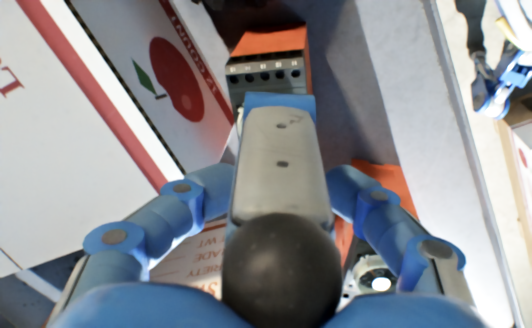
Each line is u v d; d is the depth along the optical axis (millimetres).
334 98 328
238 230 60
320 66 315
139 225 126
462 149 340
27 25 191
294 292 52
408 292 55
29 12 188
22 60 200
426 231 132
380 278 281
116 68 204
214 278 332
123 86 204
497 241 356
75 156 227
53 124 217
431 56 303
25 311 514
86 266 108
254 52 243
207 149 268
